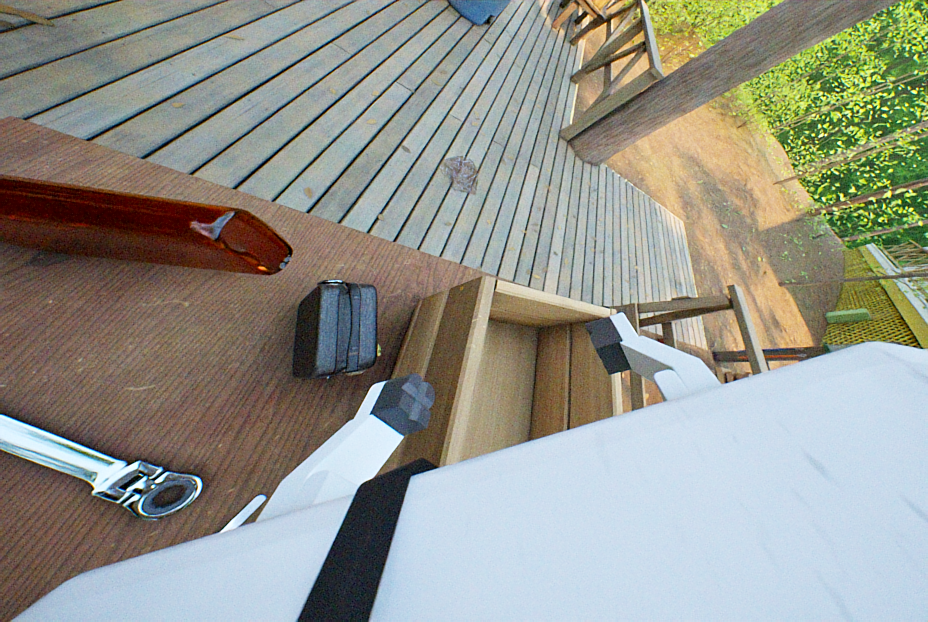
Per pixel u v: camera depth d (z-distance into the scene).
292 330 0.332
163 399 0.259
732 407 0.062
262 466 0.279
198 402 0.271
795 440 0.054
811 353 2.206
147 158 0.859
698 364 0.082
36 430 0.215
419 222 1.330
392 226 1.242
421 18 1.932
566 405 0.405
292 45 1.284
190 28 1.062
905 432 0.051
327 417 0.321
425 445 0.245
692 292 2.902
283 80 1.199
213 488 0.257
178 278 0.294
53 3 0.864
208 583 0.057
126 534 0.224
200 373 0.278
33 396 0.223
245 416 0.285
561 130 2.480
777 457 0.053
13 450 0.207
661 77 1.963
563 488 0.057
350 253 0.402
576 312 0.397
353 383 0.347
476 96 1.970
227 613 0.052
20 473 0.209
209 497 0.254
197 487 0.246
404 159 1.413
